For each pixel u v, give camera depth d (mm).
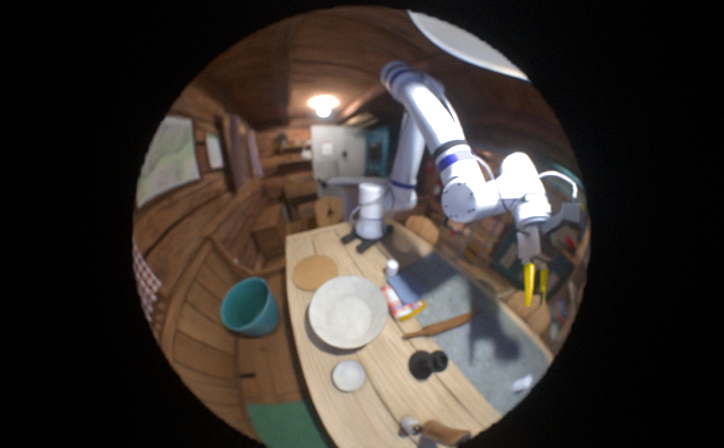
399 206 681
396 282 490
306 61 439
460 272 549
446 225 2637
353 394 191
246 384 237
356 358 279
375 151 2586
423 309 407
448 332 319
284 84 582
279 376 332
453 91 675
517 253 1042
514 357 149
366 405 165
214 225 605
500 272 1325
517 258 1047
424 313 393
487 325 299
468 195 193
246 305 537
